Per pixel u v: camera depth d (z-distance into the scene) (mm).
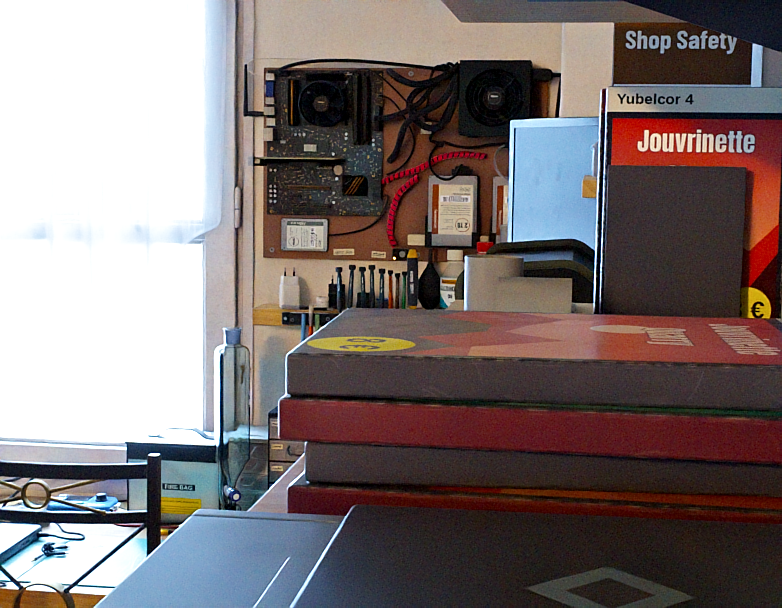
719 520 396
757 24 998
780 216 1002
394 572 316
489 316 524
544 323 504
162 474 2777
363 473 420
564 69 2395
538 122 2352
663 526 359
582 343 449
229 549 349
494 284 1093
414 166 2780
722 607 294
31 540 2617
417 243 2776
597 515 402
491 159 2755
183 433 2870
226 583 321
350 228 2814
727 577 316
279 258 2861
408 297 2697
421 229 2792
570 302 928
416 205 2788
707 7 1002
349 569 318
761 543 344
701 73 1293
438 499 411
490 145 2737
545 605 294
